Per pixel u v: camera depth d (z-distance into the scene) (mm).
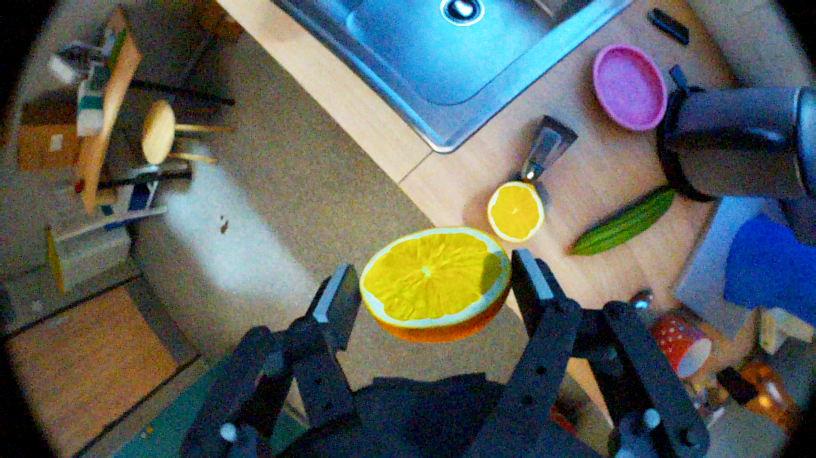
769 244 202
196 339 1797
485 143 333
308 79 344
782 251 174
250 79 1255
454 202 355
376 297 125
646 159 300
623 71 272
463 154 340
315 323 91
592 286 351
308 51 334
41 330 656
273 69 1227
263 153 1338
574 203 332
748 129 113
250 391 69
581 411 1372
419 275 130
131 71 574
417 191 358
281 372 89
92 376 884
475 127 326
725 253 284
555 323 76
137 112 1131
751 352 317
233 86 1277
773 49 118
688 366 277
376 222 1331
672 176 281
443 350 1439
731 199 265
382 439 52
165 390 1352
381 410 60
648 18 245
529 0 408
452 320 105
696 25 223
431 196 357
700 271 299
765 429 187
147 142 944
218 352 1772
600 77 281
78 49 418
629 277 340
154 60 975
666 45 250
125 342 1291
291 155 1318
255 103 1283
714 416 291
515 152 330
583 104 301
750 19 125
